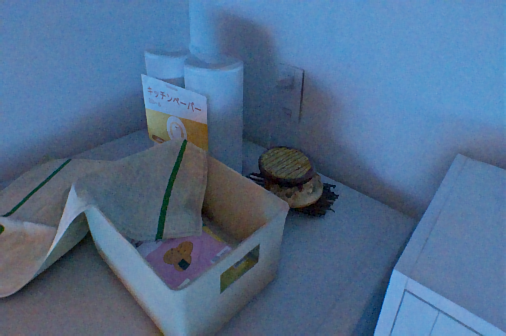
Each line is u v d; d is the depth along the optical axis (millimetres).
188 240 458
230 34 838
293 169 593
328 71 694
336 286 491
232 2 801
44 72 678
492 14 489
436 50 552
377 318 619
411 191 661
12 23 613
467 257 369
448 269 353
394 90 618
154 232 473
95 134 805
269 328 431
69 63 710
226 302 409
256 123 881
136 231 469
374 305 529
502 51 495
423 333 356
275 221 424
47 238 533
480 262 363
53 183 664
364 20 612
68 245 504
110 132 835
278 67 775
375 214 635
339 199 669
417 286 338
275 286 486
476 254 373
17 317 427
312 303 465
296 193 581
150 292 384
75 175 691
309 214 620
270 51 775
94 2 712
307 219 613
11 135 666
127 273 430
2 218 533
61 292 460
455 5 515
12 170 687
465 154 574
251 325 433
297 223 603
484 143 550
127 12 775
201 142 638
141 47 830
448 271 350
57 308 440
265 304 460
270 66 789
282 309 455
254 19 775
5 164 674
